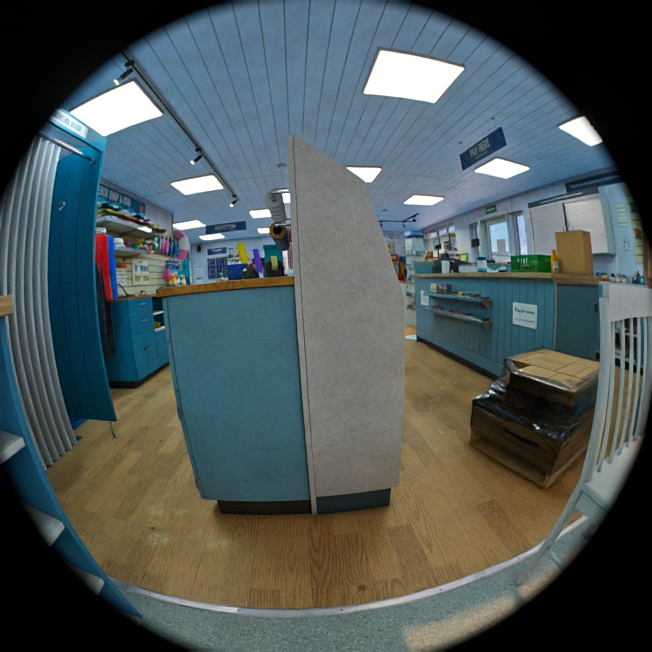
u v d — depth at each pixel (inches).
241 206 210.04
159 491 47.43
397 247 373.07
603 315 16.11
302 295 38.32
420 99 71.05
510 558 25.86
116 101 50.94
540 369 47.60
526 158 102.44
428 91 65.42
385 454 42.33
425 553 32.00
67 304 60.80
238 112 79.71
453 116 80.71
